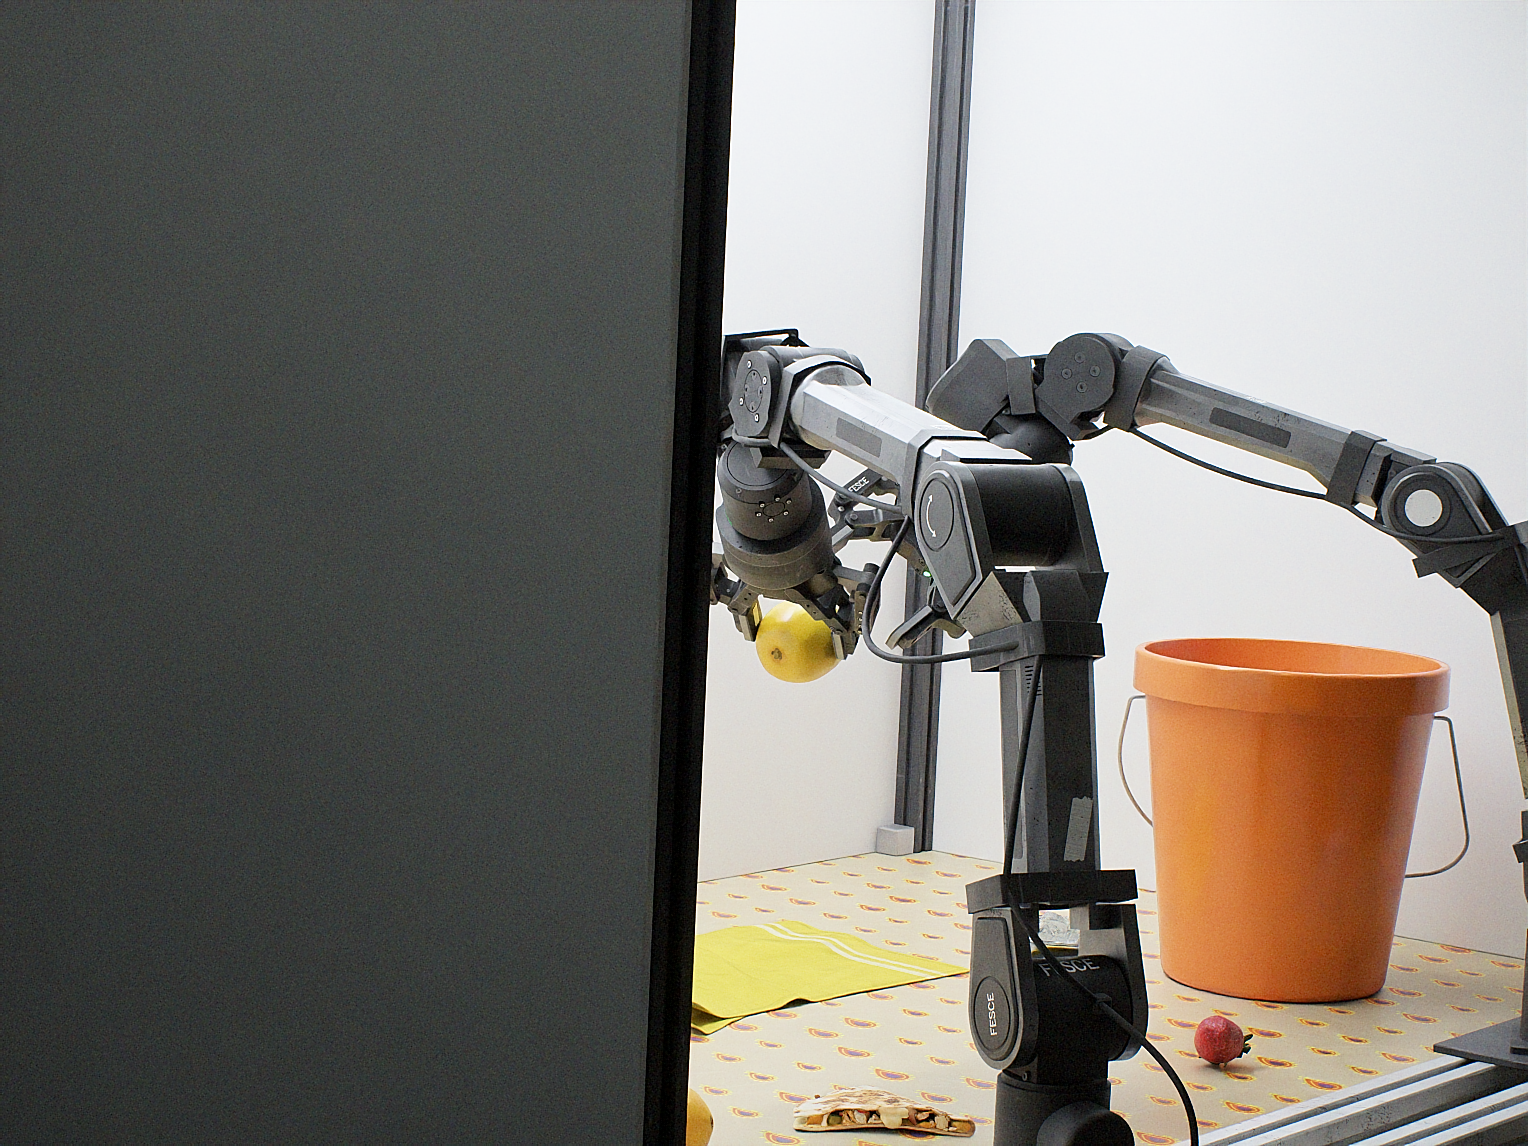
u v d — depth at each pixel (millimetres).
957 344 3205
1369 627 2924
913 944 2783
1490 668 2848
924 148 3182
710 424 1404
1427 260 2871
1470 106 2838
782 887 3018
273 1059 1562
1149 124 3053
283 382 1537
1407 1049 2472
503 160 1437
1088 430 2404
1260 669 2802
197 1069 1599
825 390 2008
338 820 1525
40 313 1654
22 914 1685
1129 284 3075
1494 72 2822
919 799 3228
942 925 2872
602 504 1407
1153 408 2364
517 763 1447
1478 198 2836
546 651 1433
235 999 1578
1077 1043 1763
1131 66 3063
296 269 1528
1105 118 3084
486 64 1441
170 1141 1615
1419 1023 2564
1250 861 2596
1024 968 1750
